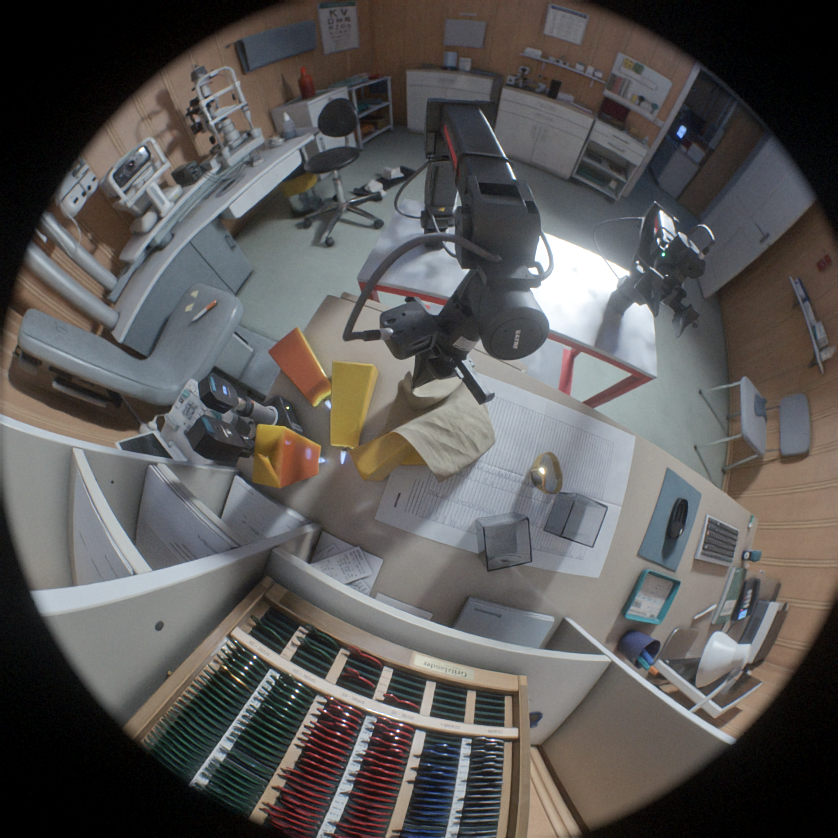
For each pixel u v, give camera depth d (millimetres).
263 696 122
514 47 704
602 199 1777
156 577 108
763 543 679
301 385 514
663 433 1325
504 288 225
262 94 713
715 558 459
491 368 558
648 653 361
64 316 397
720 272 1326
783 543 507
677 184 1815
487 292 232
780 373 836
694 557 474
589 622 450
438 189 408
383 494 502
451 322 299
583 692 247
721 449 1320
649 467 526
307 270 1460
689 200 1874
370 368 496
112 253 593
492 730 160
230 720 89
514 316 216
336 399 500
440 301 645
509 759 124
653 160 2032
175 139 473
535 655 268
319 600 279
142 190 412
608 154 1461
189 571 146
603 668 257
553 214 1648
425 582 470
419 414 517
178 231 808
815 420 454
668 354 1441
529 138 1491
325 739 120
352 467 510
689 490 513
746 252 918
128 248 617
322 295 1421
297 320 1386
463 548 486
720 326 1565
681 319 340
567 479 517
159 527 226
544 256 660
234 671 141
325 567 456
